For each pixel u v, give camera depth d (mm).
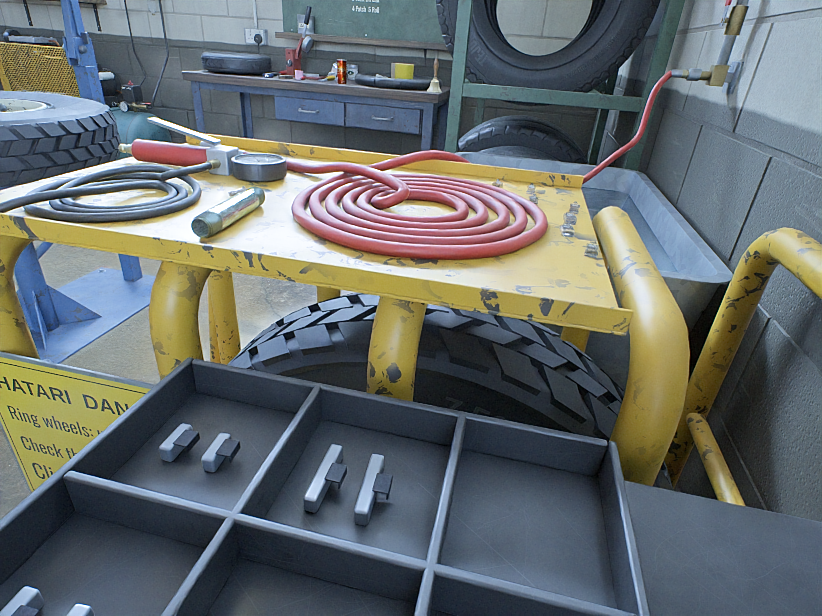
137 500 259
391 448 341
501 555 274
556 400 568
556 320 346
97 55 3503
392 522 288
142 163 667
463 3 1471
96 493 265
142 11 3294
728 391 821
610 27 1604
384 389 408
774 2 889
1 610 221
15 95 1842
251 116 3441
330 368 623
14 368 500
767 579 271
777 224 756
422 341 588
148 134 3319
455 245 430
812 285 517
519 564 270
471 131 2315
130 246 401
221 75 2761
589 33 1657
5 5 3489
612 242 541
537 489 317
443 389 594
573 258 456
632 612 228
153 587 246
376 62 3108
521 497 310
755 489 700
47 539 265
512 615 232
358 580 247
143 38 3373
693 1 1380
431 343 585
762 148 849
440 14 1698
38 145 1453
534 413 575
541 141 2035
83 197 523
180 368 357
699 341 967
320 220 483
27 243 507
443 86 3051
